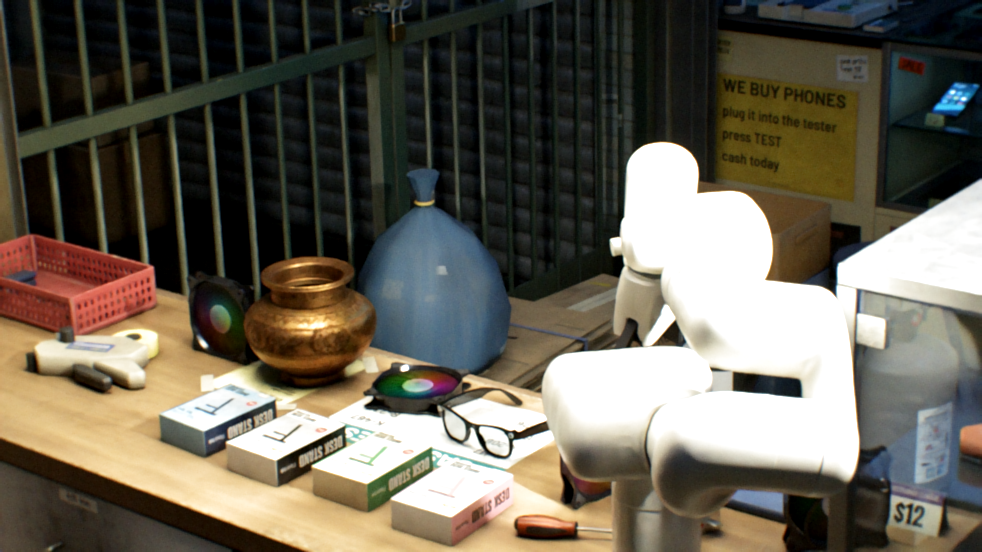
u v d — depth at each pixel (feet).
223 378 8.736
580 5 16.822
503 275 18.351
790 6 16.023
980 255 5.587
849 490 5.771
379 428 8.145
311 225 19.834
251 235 12.660
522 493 7.505
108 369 8.683
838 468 5.187
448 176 18.427
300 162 19.717
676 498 5.242
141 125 20.410
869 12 15.777
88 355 8.782
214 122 20.328
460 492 7.237
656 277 6.592
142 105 11.588
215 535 7.423
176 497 7.557
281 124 12.670
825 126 15.855
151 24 20.501
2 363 8.995
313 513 7.388
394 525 7.235
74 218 20.384
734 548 7.016
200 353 9.048
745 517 7.253
